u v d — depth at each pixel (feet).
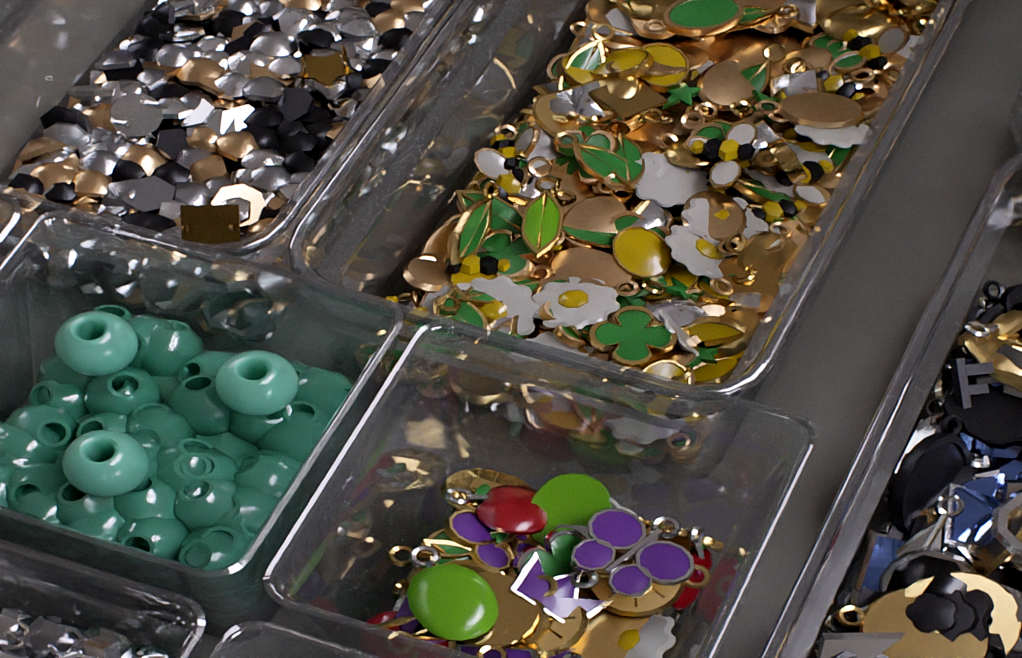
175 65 1.218
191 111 1.199
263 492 0.933
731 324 1.084
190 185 1.166
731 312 1.110
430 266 1.126
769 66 1.201
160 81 1.208
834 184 1.169
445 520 0.967
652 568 0.938
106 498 0.927
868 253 1.172
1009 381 1.053
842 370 1.127
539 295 1.114
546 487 0.977
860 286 1.159
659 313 1.089
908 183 1.201
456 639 0.920
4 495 0.938
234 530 0.921
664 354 1.085
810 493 1.084
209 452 0.938
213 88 1.206
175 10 1.237
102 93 1.195
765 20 1.218
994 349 1.064
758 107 1.175
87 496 0.924
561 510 0.976
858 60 1.197
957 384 1.051
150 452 0.936
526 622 0.937
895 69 1.195
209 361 0.973
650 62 1.193
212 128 1.192
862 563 1.019
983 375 1.065
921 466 1.018
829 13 1.218
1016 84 1.242
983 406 1.052
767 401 1.117
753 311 1.104
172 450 0.936
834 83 1.188
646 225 1.140
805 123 1.168
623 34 1.229
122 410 0.957
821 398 1.117
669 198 1.149
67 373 0.969
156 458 0.938
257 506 0.925
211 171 1.175
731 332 1.086
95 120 1.192
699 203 1.142
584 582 0.958
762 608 1.046
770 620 1.042
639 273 1.121
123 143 1.181
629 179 1.150
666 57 1.199
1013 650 0.988
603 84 1.195
